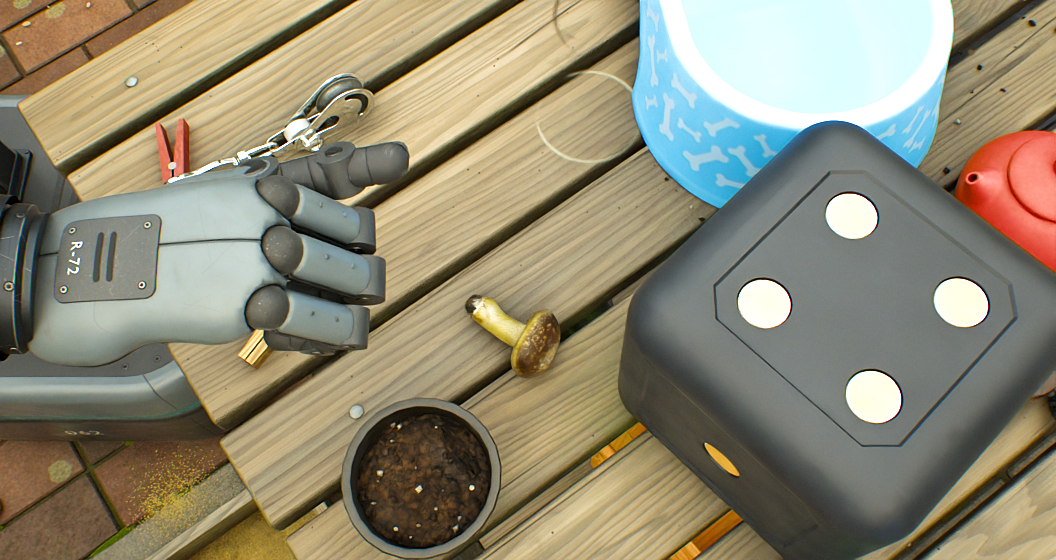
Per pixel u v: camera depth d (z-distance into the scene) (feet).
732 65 2.073
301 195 1.320
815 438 1.305
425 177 2.033
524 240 1.970
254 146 2.079
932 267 1.387
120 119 2.120
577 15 2.161
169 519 4.424
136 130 2.146
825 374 1.338
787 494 1.398
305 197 1.322
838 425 1.309
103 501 4.478
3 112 4.280
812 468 1.306
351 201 2.021
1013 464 4.351
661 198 1.989
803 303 1.376
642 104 2.013
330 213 1.355
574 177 2.016
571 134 2.053
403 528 1.591
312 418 1.857
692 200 1.984
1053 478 1.750
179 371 3.818
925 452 1.290
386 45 2.157
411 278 1.951
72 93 2.151
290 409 1.865
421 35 2.162
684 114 1.864
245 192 1.282
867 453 1.291
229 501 4.159
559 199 2.034
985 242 1.393
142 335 1.260
